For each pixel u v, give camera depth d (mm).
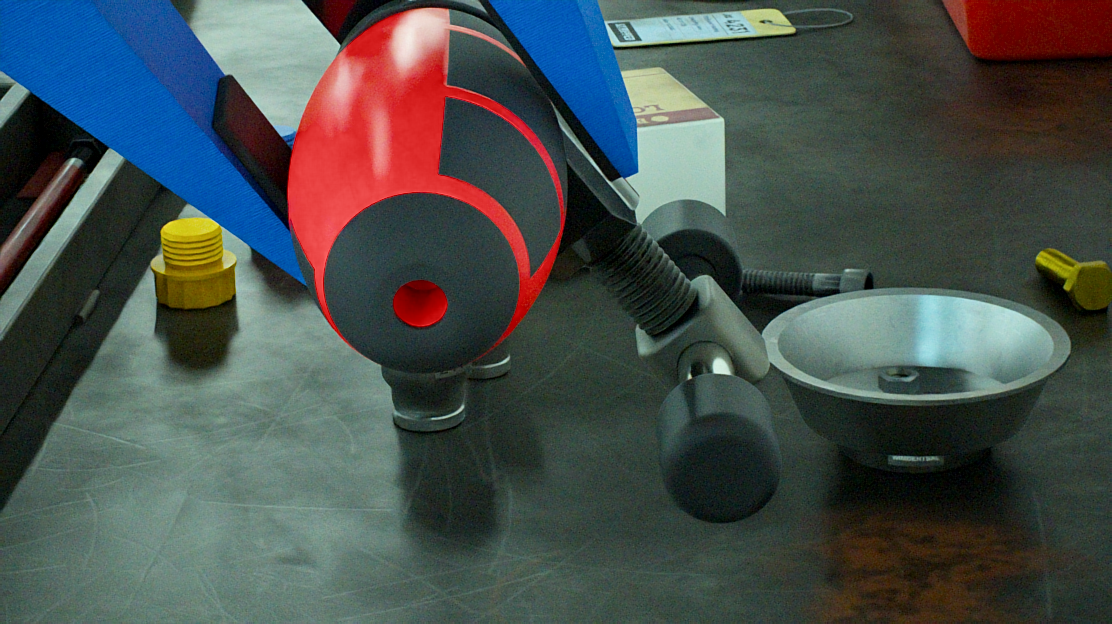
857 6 1668
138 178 1372
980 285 1250
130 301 1277
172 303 1265
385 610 991
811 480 1073
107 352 1222
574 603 989
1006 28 1540
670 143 1279
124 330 1244
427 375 1118
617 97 368
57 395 1180
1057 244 1292
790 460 1090
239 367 1200
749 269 1280
